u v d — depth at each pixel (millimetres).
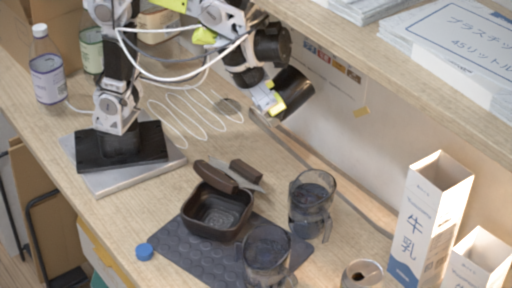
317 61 1304
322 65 1297
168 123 1485
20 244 2276
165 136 1425
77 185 1335
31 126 1472
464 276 1012
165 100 1547
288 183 1348
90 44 1498
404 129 1181
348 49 813
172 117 1501
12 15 1549
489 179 1061
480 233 1046
